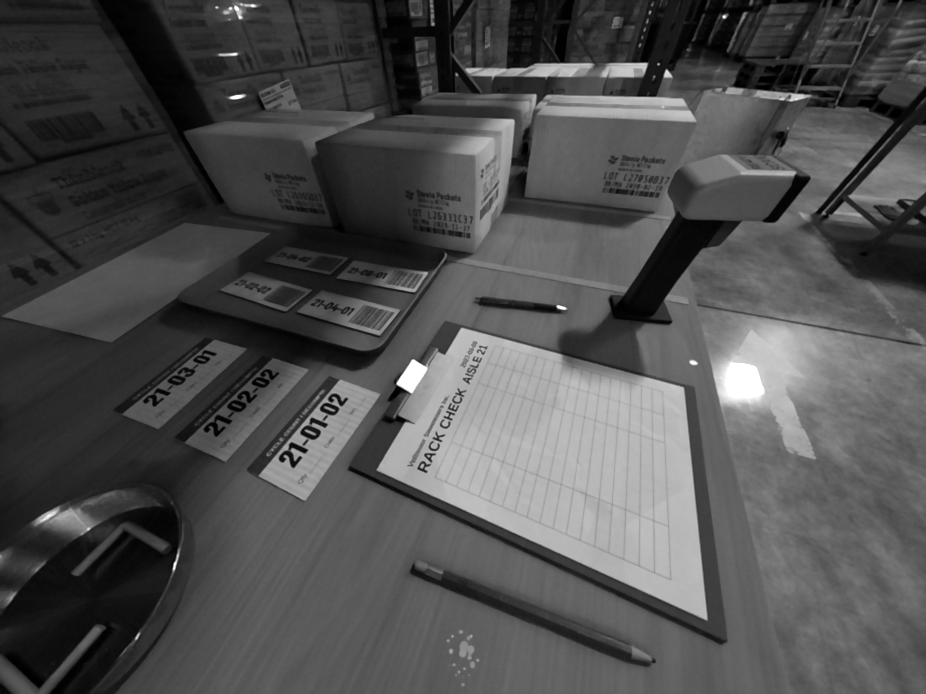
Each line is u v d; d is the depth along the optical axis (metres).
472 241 0.529
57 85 0.621
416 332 0.413
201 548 0.246
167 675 0.198
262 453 0.299
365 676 0.195
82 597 0.217
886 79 4.743
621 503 0.256
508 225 0.623
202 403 0.343
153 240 0.615
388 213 0.548
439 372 0.355
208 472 0.289
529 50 5.147
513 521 0.249
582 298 0.453
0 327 0.443
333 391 0.347
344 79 1.270
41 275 0.651
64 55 0.621
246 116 0.668
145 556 0.233
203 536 0.252
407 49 1.688
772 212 0.283
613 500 0.257
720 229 0.326
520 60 5.277
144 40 0.789
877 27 4.764
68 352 0.404
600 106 0.638
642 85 1.286
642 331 0.402
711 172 0.287
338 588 0.226
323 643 0.206
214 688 0.193
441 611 0.216
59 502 0.274
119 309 0.462
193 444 0.307
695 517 0.247
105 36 0.666
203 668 0.200
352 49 1.280
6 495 0.279
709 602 0.212
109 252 0.746
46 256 0.651
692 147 1.912
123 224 0.759
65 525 0.237
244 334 0.419
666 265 0.359
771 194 0.273
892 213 2.015
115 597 0.217
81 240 0.698
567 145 0.614
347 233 0.618
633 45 4.682
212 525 0.257
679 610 0.210
